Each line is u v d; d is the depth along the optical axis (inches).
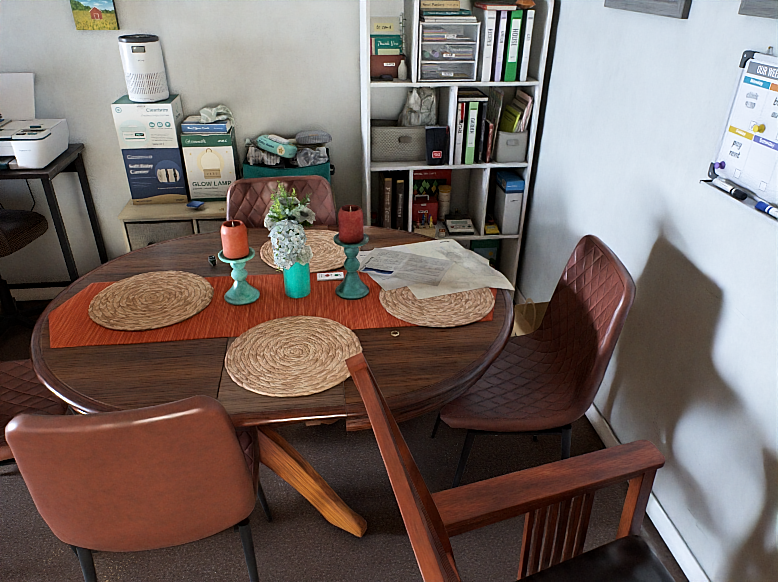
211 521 51.85
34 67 104.74
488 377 76.14
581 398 66.09
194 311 66.63
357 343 61.57
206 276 74.63
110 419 42.53
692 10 65.43
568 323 75.76
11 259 121.71
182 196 111.26
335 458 87.70
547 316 80.06
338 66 111.57
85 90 107.72
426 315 66.61
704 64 63.95
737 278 60.70
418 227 116.75
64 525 49.16
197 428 44.98
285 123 115.50
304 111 114.83
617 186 83.64
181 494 48.58
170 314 66.00
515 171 119.50
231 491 50.97
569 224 100.11
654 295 75.90
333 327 64.15
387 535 76.09
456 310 67.66
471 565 72.49
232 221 65.28
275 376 56.58
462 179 124.11
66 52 104.24
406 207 116.22
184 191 110.85
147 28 104.09
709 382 66.01
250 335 62.58
